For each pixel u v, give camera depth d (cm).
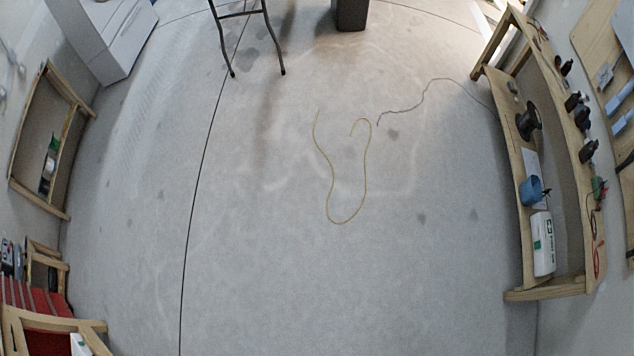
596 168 32.4
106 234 80.9
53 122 65.1
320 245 83.1
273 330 72.6
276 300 76.4
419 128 99.4
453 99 106.1
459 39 125.5
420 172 92.1
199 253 81.3
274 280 78.8
